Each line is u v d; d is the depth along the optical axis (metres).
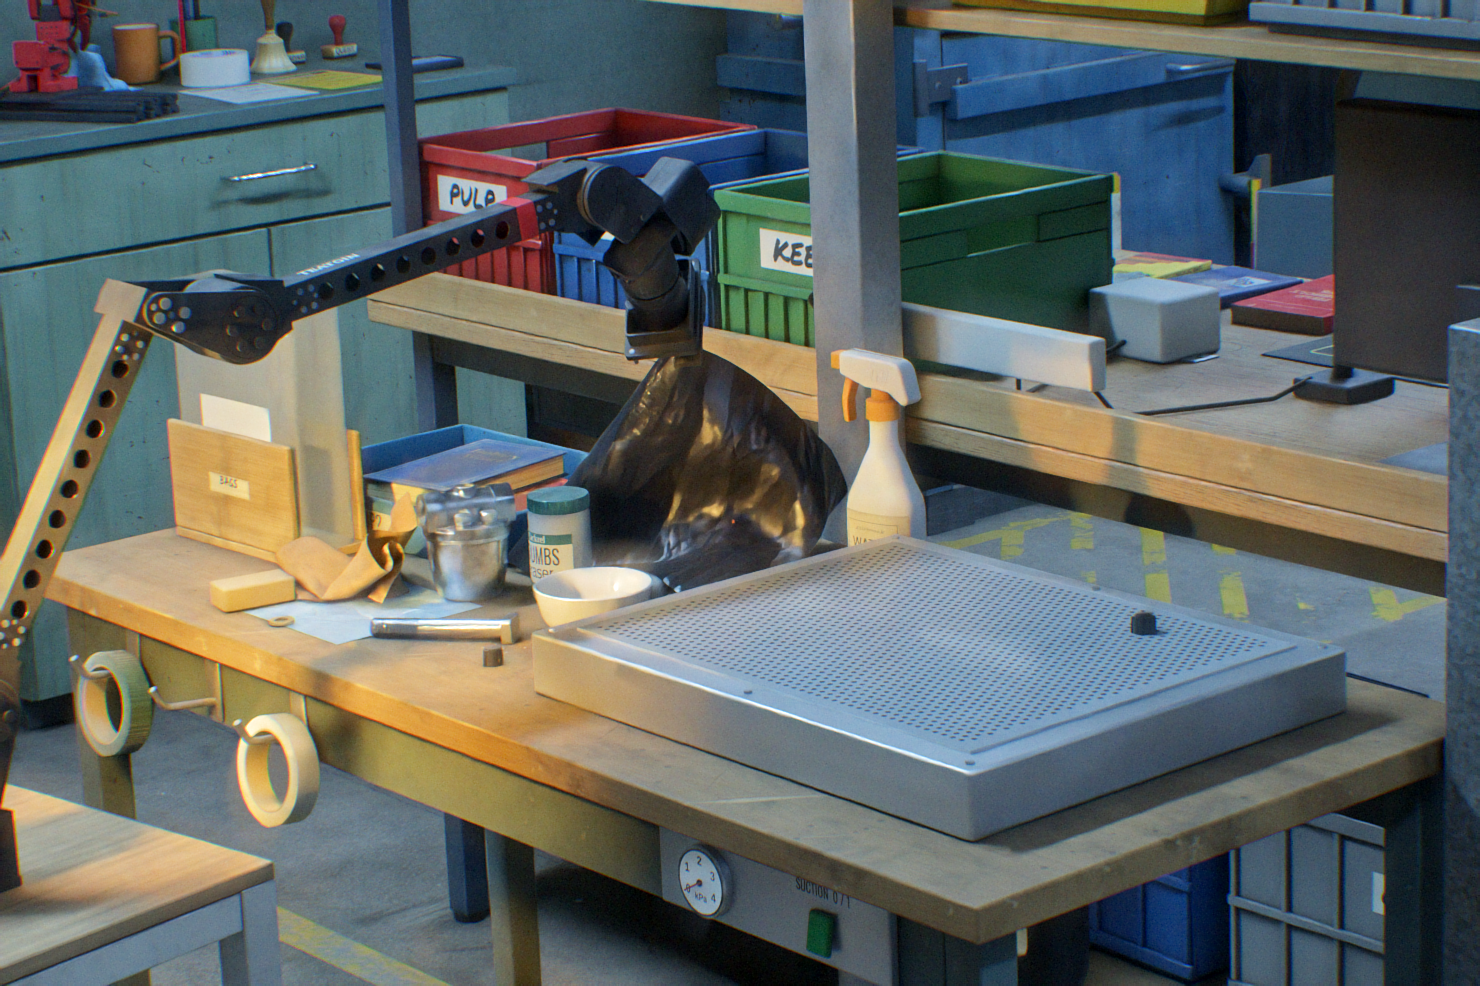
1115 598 3.140
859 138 3.742
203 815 5.294
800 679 2.947
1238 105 7.539
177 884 2.956
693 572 3.404
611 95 6.866
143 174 5.627
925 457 3.914
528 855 4.067
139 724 3.518
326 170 5.850
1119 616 3.086
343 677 3.215
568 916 4.829
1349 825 3.769
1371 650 5.850
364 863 5.064
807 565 3.287
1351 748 2.907
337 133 5.852
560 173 3.222
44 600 5.640
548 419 4.715
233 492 3.636
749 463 3.454
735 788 2.874
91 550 3.685
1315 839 3.820
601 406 4.618
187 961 4.726
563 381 4.407
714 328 4.195
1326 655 2.966
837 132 3.759
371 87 5.878
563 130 4.765
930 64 6.448
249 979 3.000
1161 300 4.036
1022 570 3.252
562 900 4.889
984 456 3.773
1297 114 7.594
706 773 2.913
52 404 5.590
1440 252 3.466
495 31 6.663
